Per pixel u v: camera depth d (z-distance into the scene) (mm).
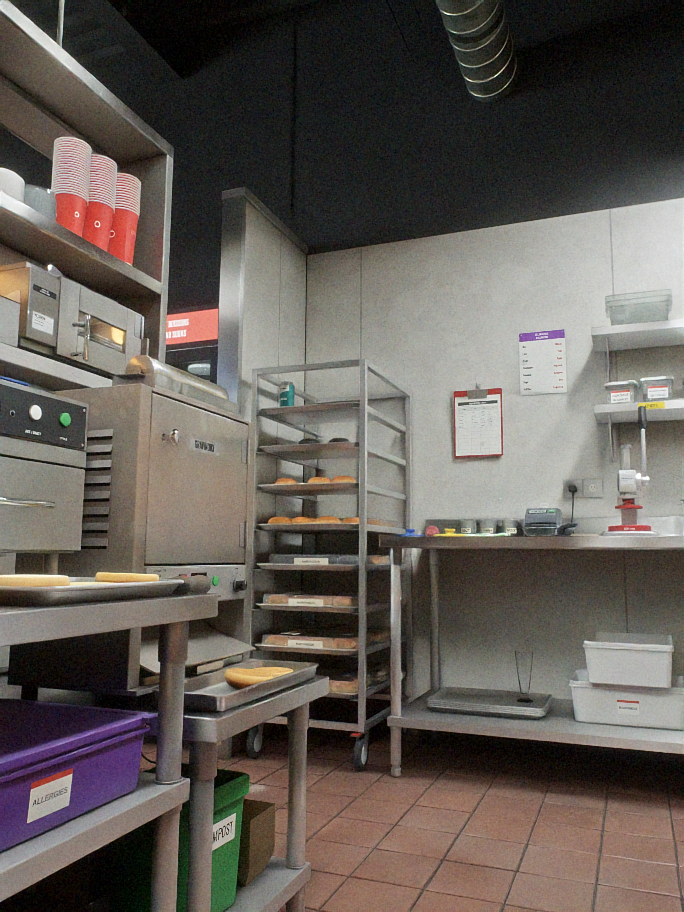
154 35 4284
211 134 4287
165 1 4198
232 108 4256
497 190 3610
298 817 1617
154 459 1443
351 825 2281
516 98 3634
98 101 1821
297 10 4183
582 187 3460
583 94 3514
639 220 3347
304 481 3793
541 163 3547
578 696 2738
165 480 1474
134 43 4107
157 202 2045
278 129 4122
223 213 3333
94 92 1782
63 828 989
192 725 1259
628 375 3281
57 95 1798
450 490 3509
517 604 3332
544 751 3163
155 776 1200
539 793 2600
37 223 1586
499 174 3617
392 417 3662
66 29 4372
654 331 3023
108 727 1078
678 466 3160
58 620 914
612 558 3210
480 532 3408
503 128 3639
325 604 2988
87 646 1382
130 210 1933
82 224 1760
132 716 1161
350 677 3033
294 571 3655
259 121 4175
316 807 2438
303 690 1567
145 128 1962
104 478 1415
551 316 3438
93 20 4296
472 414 3488
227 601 1765
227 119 4259
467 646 3389
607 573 3210
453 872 1947
